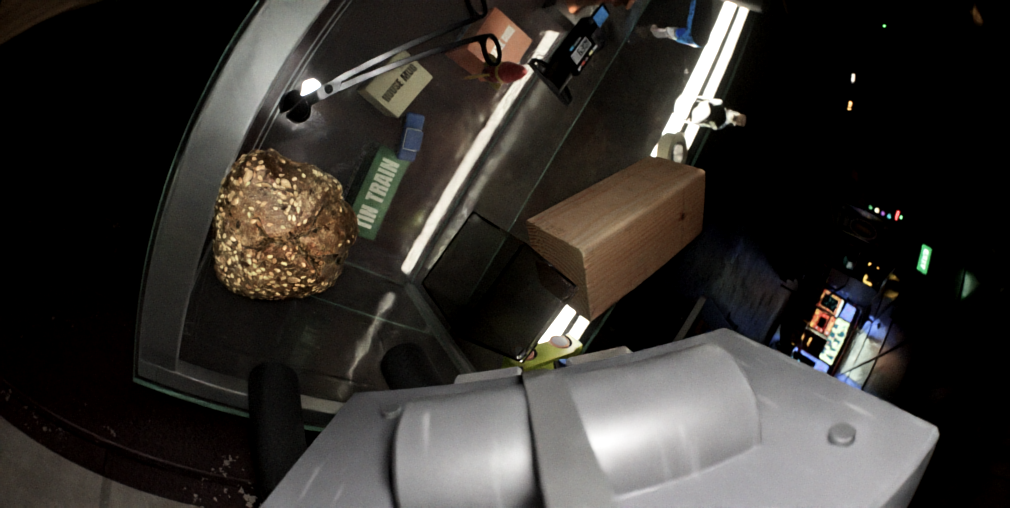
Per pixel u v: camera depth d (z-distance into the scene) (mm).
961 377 722
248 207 190
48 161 231
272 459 180
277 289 217
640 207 325
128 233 354
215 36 501
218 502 183
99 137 441
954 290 1280
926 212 1965
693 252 2713
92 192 323
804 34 2908
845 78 2652
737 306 4331
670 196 335
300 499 51
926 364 1471
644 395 54
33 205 167
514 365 394
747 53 2163
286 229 203
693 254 2728
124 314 252
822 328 8120
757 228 3622
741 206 3032
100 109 514
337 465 64
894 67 2347
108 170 405
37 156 201
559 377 63
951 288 1366
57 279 173
